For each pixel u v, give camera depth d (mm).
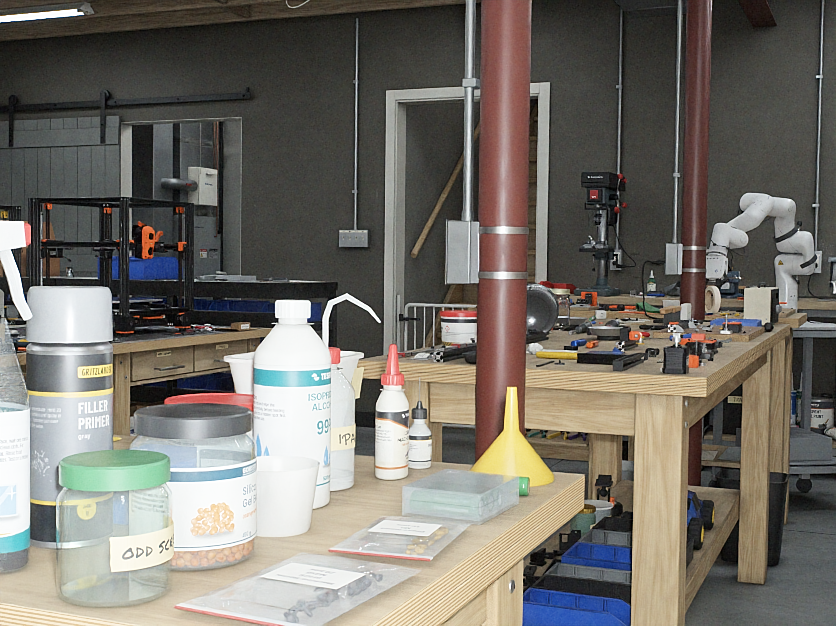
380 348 7213
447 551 871
